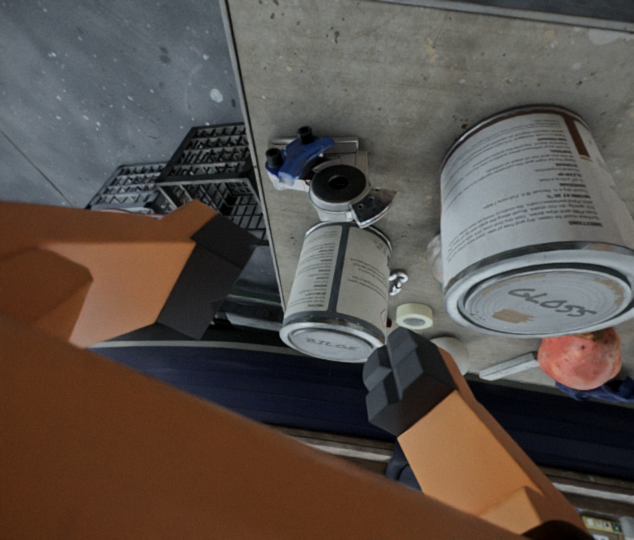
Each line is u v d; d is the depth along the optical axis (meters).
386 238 0.339
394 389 0.065
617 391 0.523
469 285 0.176
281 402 1.307
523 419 1.254
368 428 1.217
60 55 0.994
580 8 0.169
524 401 1.338
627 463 1.156
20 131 1.299
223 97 1.026
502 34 0.176
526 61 0.185
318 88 0.218
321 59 0.202
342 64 0.203
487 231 0.170
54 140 1.311
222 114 1.080
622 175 0.237
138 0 0.831
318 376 1.405
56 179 1.531
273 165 0.225
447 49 0.186
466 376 1.467
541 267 0.153
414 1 0.169
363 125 0.236
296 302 0.291
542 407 1.317
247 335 1.801
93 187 1.538
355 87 0.214
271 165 0.226
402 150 0.249
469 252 0.175
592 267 0.148
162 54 0.940
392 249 0.361
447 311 0.207
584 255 0.140
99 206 1.217
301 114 0.237
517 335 0.220
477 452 0.055
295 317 0.280
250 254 0.054
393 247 0.358
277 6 0.182
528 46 0.179
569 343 0.378
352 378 1.397
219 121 1.105
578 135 0.188
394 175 0.271
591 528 5.291
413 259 0.371
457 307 0.202
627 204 0.258
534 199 0.162
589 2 0.175
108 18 0.880
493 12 0.167
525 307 0.184
